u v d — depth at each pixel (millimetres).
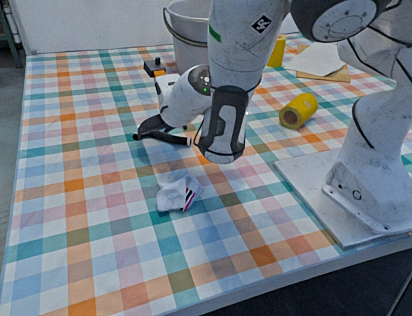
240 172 915
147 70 870
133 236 733
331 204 810
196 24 1204
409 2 469
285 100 1257
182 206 774
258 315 1253
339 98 1281
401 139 733
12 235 730
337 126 1121
